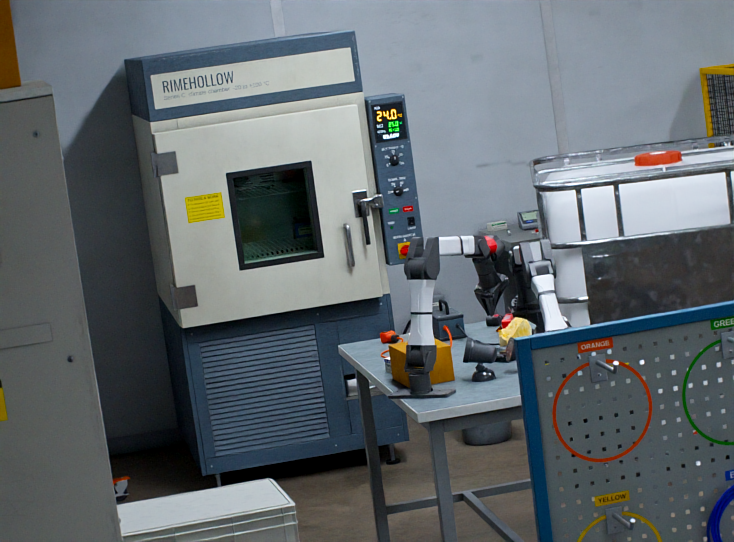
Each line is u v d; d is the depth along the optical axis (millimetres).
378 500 6758
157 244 8448
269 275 7845
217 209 7773
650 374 4448
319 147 7820
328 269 7887
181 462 8737
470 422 5558
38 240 2489
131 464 8826
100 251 8946
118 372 9029
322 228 7862
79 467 2534
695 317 4444
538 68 9232
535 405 4396
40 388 2512
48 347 2508
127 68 8652
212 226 7777
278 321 7971
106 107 8872
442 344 5877
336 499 7717
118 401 9046
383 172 7927
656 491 4486
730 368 4484
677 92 9377
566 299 7251
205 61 7787
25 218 2482
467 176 9230
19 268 2488
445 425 5545
